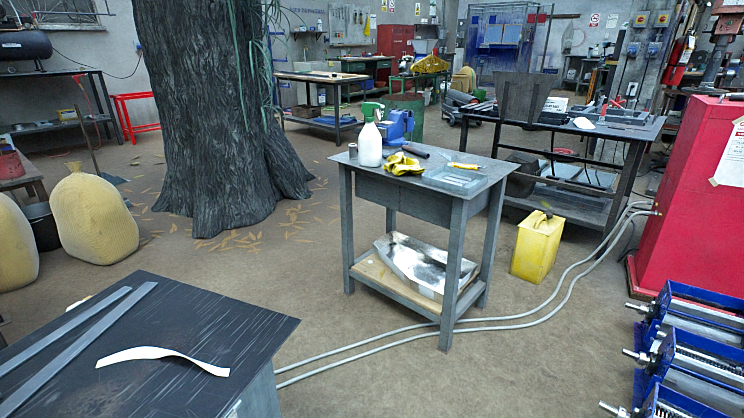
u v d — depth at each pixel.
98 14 4.490
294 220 2.847
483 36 10.620
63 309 1.933
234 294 2.041
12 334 1.772
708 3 6.763
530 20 7.680
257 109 2.835
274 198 3.082
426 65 6.847
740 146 1.579
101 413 0.564
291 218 2.882
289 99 7.296
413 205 1.576
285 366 1.596
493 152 3.243
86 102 4.854
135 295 0.812
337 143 4.730
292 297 2.016
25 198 3.258
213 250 2.459
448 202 1.451
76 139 4.880
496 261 2.330
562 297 2.009
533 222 2.105
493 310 1.916
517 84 2.263
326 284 2.120
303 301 1.985
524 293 2.041
